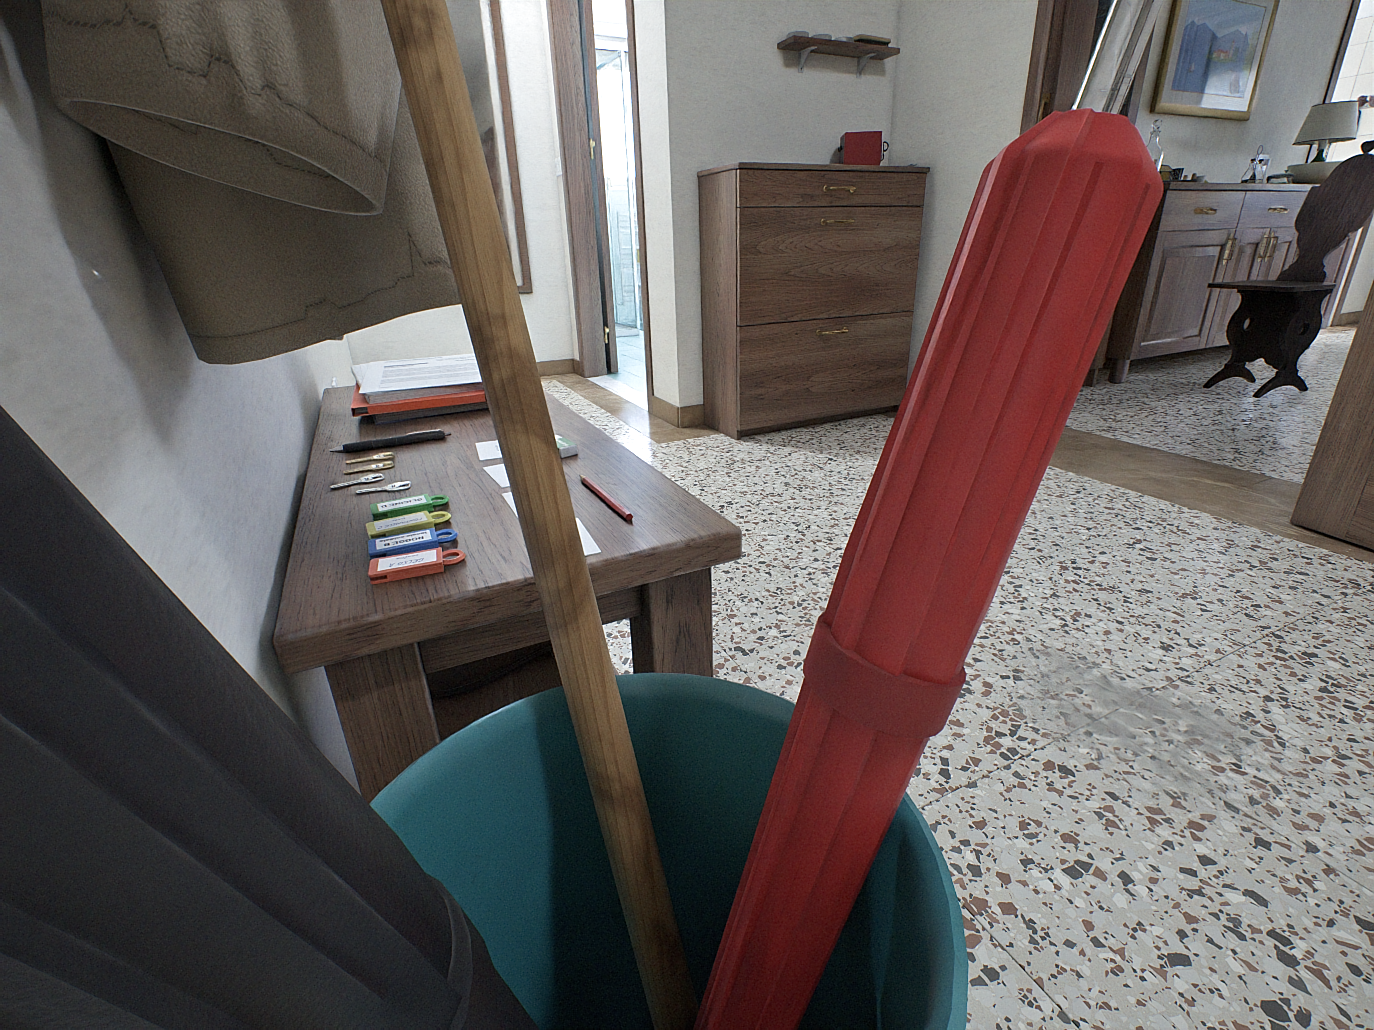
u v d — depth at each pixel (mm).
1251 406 2603
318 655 417
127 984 58
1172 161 3299
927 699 190
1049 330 165
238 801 66
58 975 53
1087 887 714
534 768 294
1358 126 4728
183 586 302
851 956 265
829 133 2420
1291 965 633
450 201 240
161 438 315
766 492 1864
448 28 237
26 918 51
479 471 694
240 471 459
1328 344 3895
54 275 239
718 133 2238
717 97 2196
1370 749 889
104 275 287
